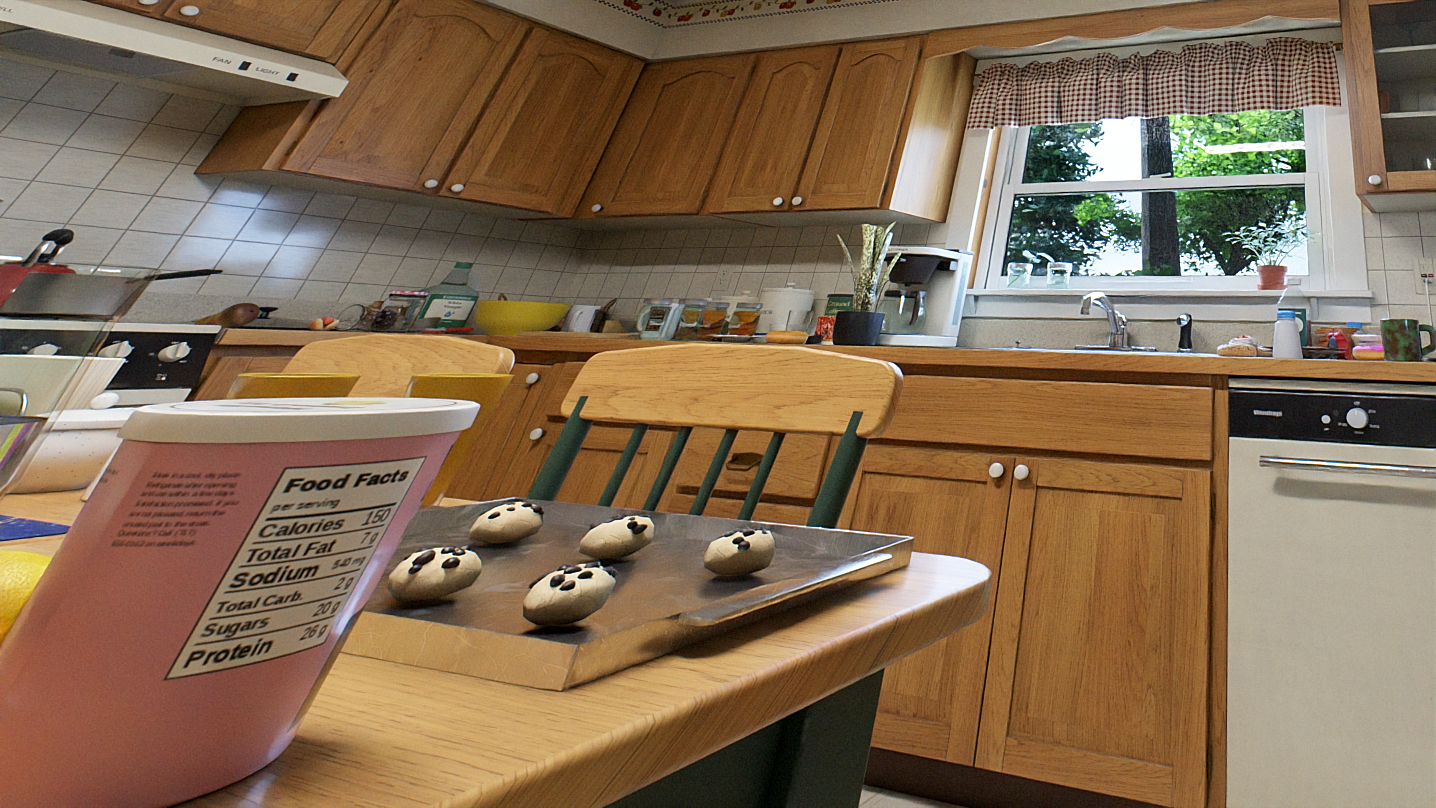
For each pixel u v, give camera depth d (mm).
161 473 285
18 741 249
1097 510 1603
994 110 2899
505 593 481
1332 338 1877
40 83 2022
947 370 1878
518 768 290
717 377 819
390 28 2446
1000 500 1667
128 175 2132
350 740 306
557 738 312
